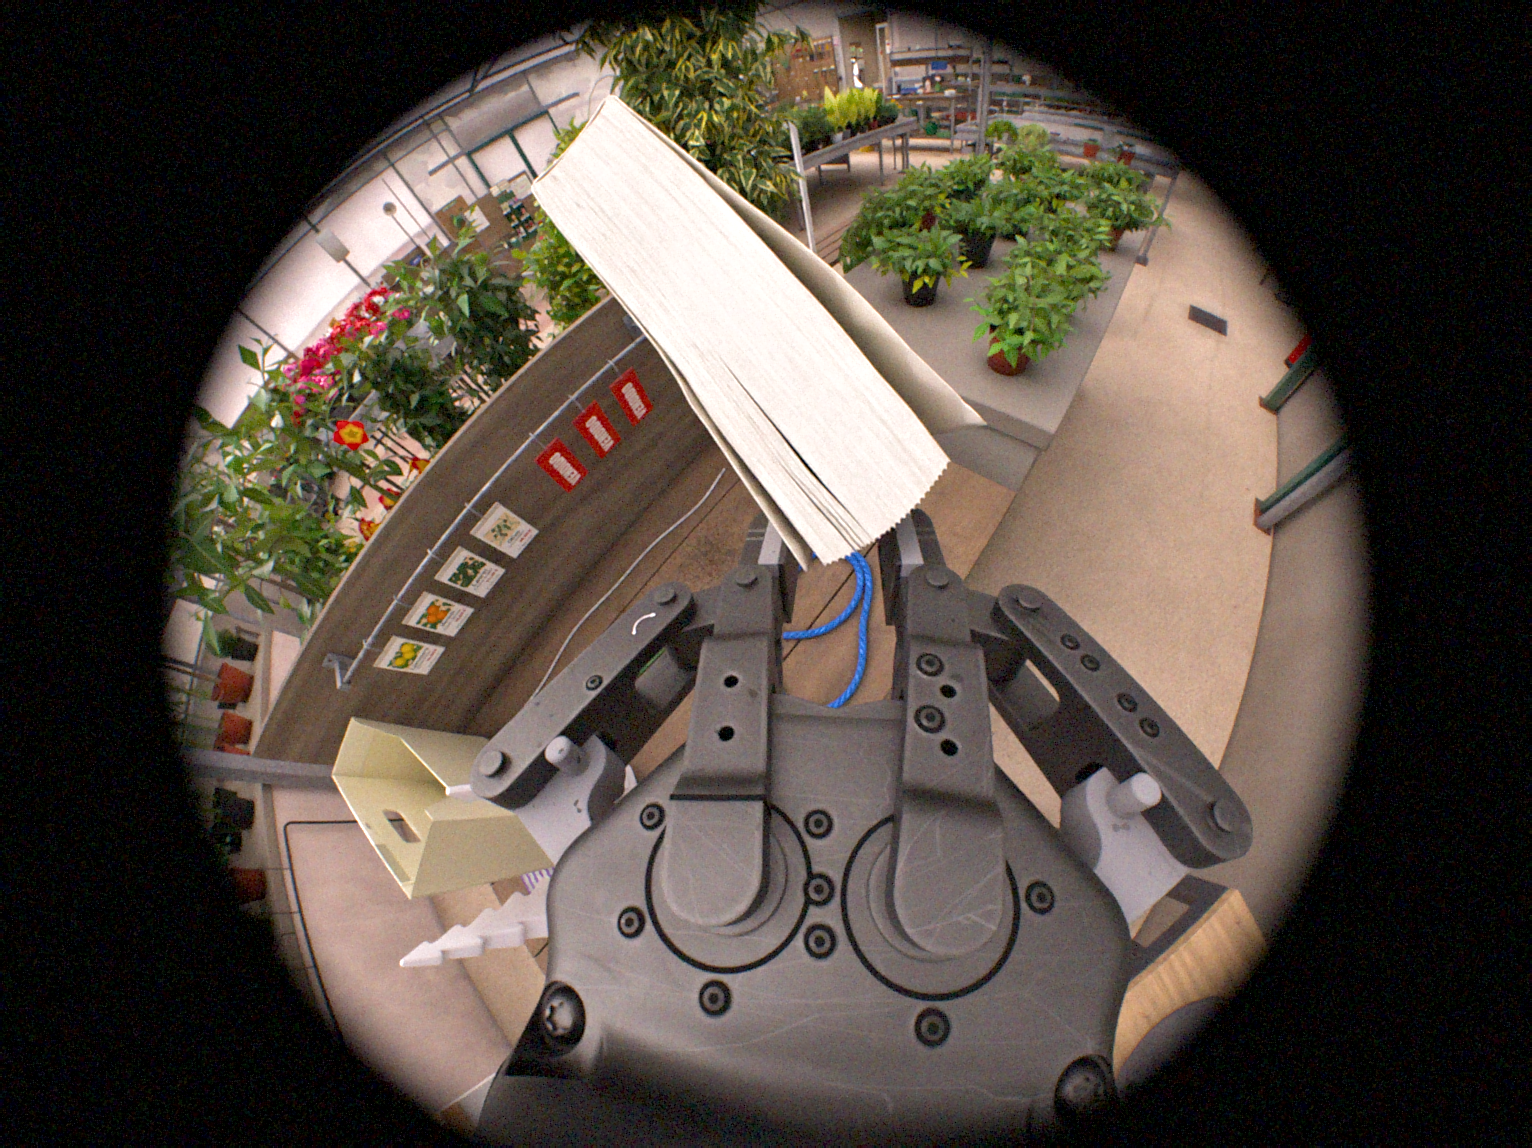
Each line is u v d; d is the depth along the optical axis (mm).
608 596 694
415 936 1111
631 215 56
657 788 52
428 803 469
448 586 508
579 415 483
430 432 832
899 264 640
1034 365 593
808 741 55
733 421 71
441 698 587
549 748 58
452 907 1292
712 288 61
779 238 59
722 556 663
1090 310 622
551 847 52
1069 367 573
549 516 593
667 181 52
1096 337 588
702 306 63
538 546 606
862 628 540
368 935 949
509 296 752
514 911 362
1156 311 1613
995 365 594
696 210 55
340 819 1240
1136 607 1117
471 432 424
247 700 1294
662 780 53
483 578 507
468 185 3561
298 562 641
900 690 63
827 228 2866
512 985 1106
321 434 1194
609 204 55
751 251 57
